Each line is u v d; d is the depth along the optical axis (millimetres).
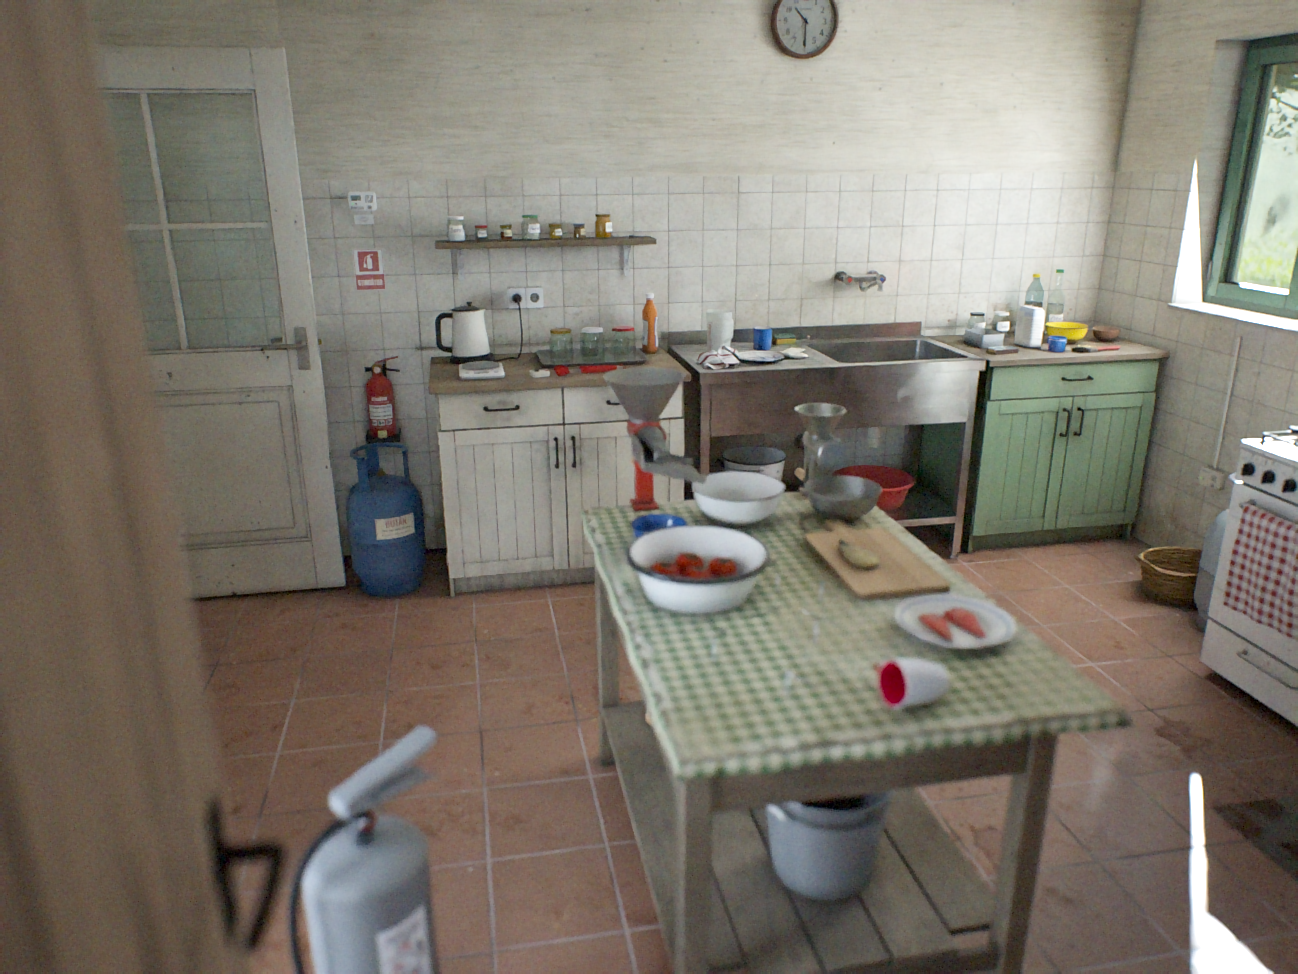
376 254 3970
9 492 585
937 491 4562
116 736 727
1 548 570
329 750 2918
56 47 702
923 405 3987
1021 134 4318
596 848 2496
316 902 1528
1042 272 4547
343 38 3703
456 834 2552
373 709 3133
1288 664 2958
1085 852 2470
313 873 1544
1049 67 4246
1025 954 2157
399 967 1580
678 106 4008
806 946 1923
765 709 1705
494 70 3836
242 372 3670
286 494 3852
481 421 3699
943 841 2214
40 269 650
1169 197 4133
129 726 755
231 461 3771
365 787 1549
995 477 4207
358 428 4182
